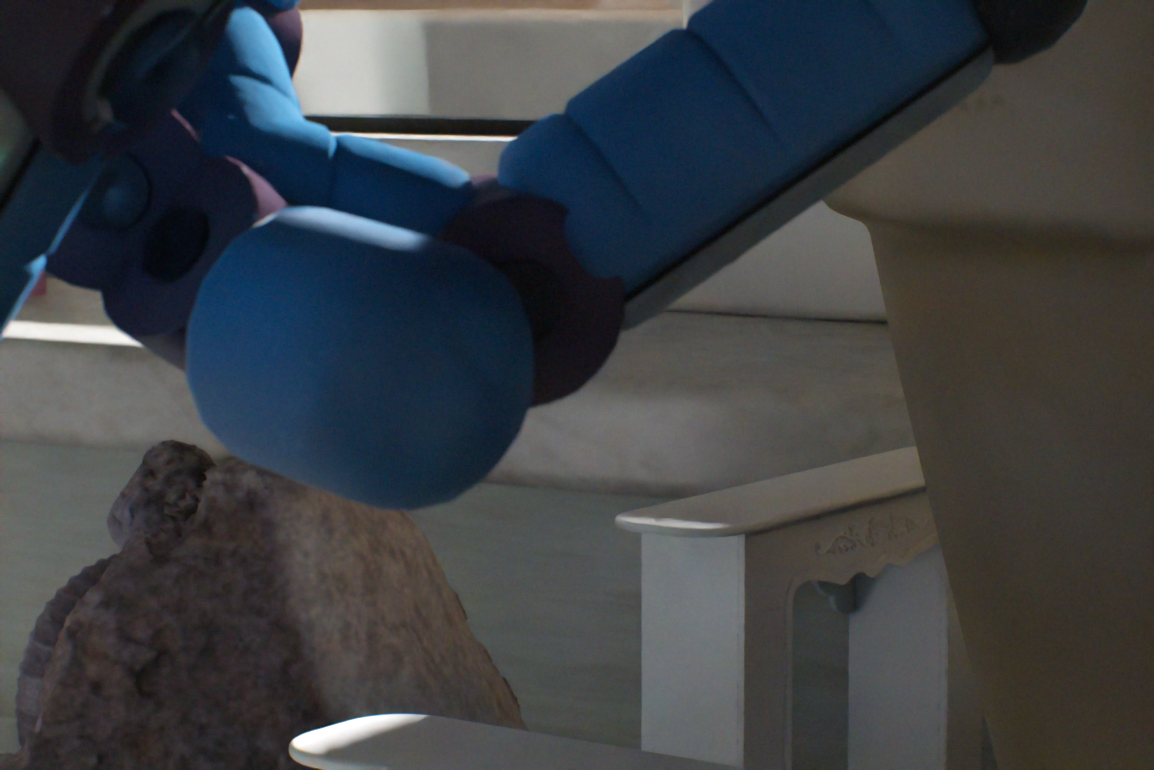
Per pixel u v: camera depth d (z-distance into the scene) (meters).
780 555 0.608
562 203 0.247
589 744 0.413
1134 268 0.430
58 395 0.833
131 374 0.820
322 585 0.627
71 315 0.901
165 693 0.614
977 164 0.440
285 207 0.239
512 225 0.246
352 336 0.220
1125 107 0.417
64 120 0.199
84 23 0.194
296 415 0.222
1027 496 0.464
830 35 0.248
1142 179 0.417
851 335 0.843
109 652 0.613
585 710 0.795
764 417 0.726
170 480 0.627
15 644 0.889
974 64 0.253
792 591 0.612
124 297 0.239
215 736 0.615
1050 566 0.464
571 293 0.248
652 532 0.590
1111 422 0.442
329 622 0.626
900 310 0.493
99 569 0.625
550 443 0.757
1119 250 0.426
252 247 0.230
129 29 0.198
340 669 0.625
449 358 0.221
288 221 0.232
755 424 0.728
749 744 0.604
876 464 0.669
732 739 0.603
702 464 0.736
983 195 0.440
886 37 0.249
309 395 0.221
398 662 0.630
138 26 0.198
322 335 0.221
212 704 0.617
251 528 0.626
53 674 0.614
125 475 0.863
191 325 0.231
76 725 0.611
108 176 0.239
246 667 0.620
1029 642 0.477
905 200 0.458
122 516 0.628
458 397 0.222
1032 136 0.430
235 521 0.625
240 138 0.243
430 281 0.222
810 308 0.885
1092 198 0.423
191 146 0.241
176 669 0.616
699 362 0.778
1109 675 0.460
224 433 0.231
